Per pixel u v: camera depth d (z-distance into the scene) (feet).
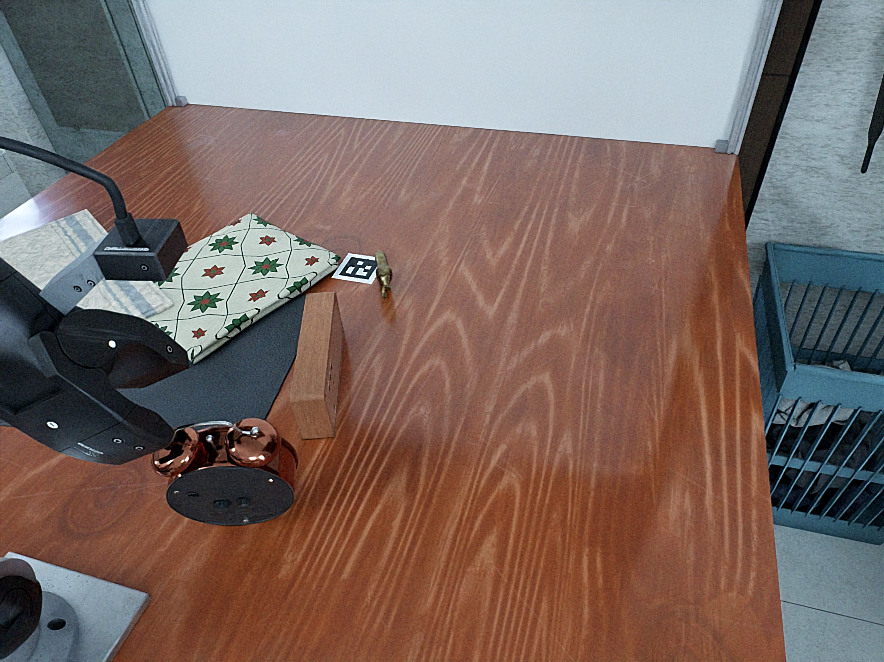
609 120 3.790
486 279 2.878
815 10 3.555
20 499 2.101
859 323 4.529
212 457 1.742
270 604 1.798
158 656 1.705
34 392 1.425
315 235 3.212
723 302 2.686
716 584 1.784
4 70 5.361
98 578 1.845
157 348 1.629
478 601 1.778
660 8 3.318
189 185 3.664
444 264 2.978
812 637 4.039
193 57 4.313
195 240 3.227
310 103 4.293
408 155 3.823
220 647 1.716
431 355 2.525
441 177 3.603
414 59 3.881
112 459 1.610
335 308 2.472
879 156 3.886
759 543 1.870
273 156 3.893
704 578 1.799
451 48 3.771
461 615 1.751
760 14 3.209
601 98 3.716
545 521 1.955
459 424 2.256
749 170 4.105
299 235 3.219
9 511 2.068
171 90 4.480
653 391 2.331
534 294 2.782
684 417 2.234
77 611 1.770
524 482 2.063
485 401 2.331
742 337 2.522
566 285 2.819
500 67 3.763
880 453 5.052
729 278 2.805
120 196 1.248
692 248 2.985
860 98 3.705
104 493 2.104
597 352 2.496
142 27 4.197
